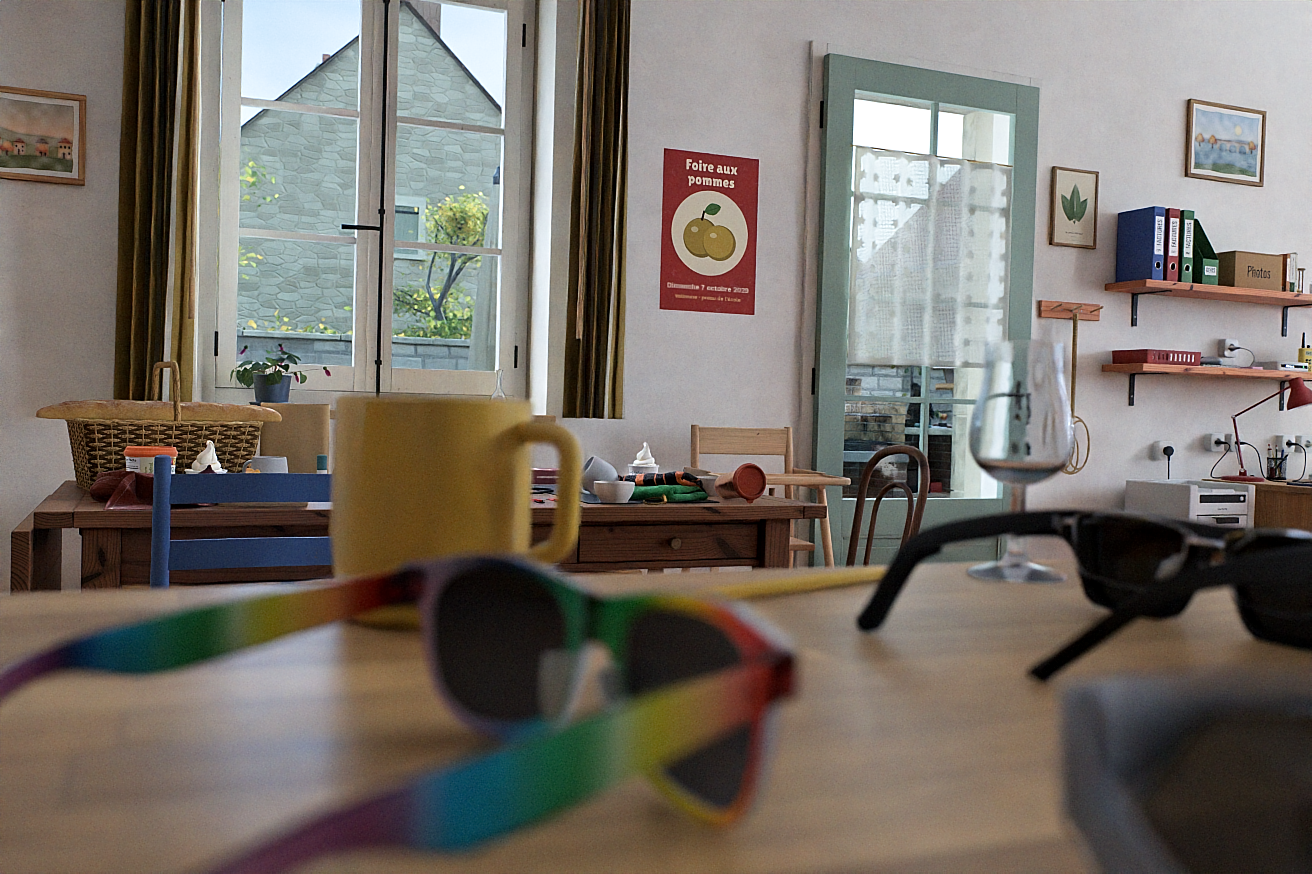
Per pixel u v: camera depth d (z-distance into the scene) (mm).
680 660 266
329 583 319
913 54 4603
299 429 3190
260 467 2879
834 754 312
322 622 318
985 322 4642
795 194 4420
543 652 307
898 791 283
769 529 3013
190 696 353
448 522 459
